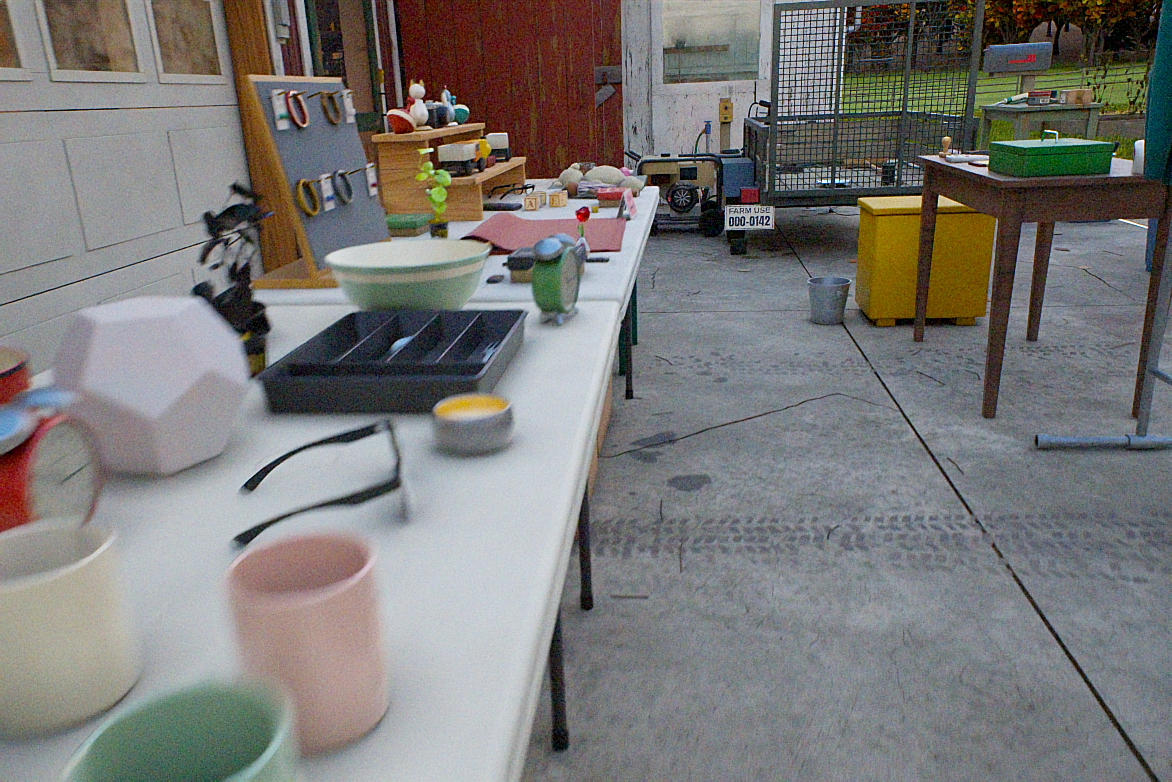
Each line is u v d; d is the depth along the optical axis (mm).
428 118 2795
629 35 8385
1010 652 1792
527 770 1530
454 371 1059
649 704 1678
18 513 665
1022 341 3843
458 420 872
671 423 3076
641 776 1506
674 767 1523
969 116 5323
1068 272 5103
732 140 8514
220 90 3977
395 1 8556
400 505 788
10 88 2763
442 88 5836
